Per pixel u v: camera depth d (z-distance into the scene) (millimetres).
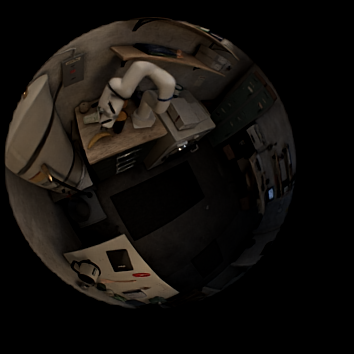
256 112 1055
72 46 191
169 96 488
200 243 1547
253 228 2002
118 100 498
